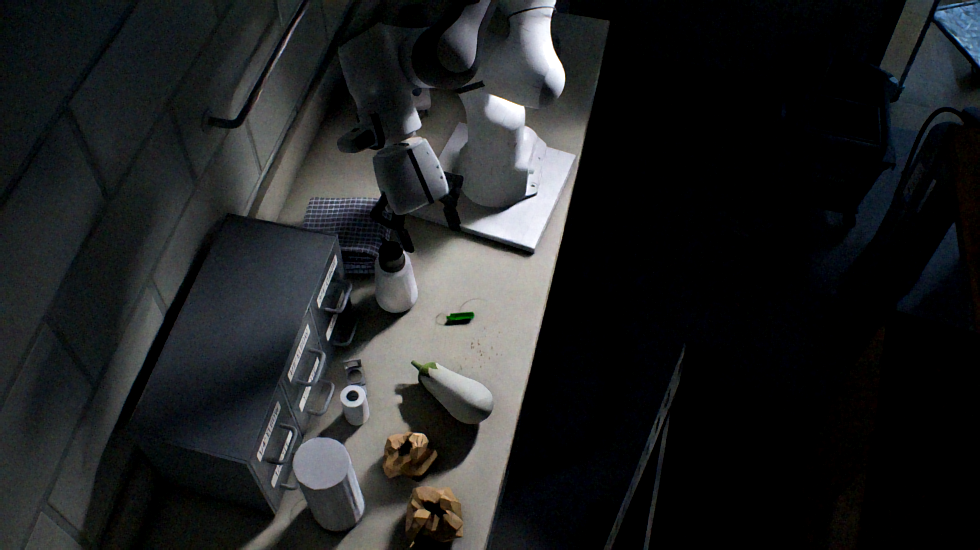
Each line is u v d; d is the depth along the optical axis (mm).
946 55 3575
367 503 1563
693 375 711
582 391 2691
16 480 1147
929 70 3516
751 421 693
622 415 2646
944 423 471
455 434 1640
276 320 1505
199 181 1567
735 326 2817
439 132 2059
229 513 1548
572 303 2867
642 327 2817
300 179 1982
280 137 1906
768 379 2708
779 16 3070
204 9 1438
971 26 3005
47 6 1028
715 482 665
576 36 2249
